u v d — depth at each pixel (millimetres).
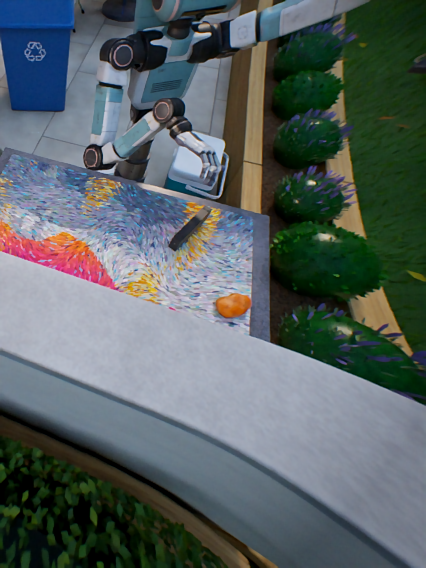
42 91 2664
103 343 413
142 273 1003
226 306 913
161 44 1118
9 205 1151
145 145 1533
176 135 999
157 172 2428
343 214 1598
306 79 2055
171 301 954
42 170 1241
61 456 1168
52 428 1089
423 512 353
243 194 1799
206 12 1007
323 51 2217
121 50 1109
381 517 347
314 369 398
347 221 1697
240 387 385
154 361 401
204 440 400
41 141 2625
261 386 386
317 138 1791
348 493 350
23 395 700
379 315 1448
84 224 1103
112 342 414
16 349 410
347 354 1168
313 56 2223
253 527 730
